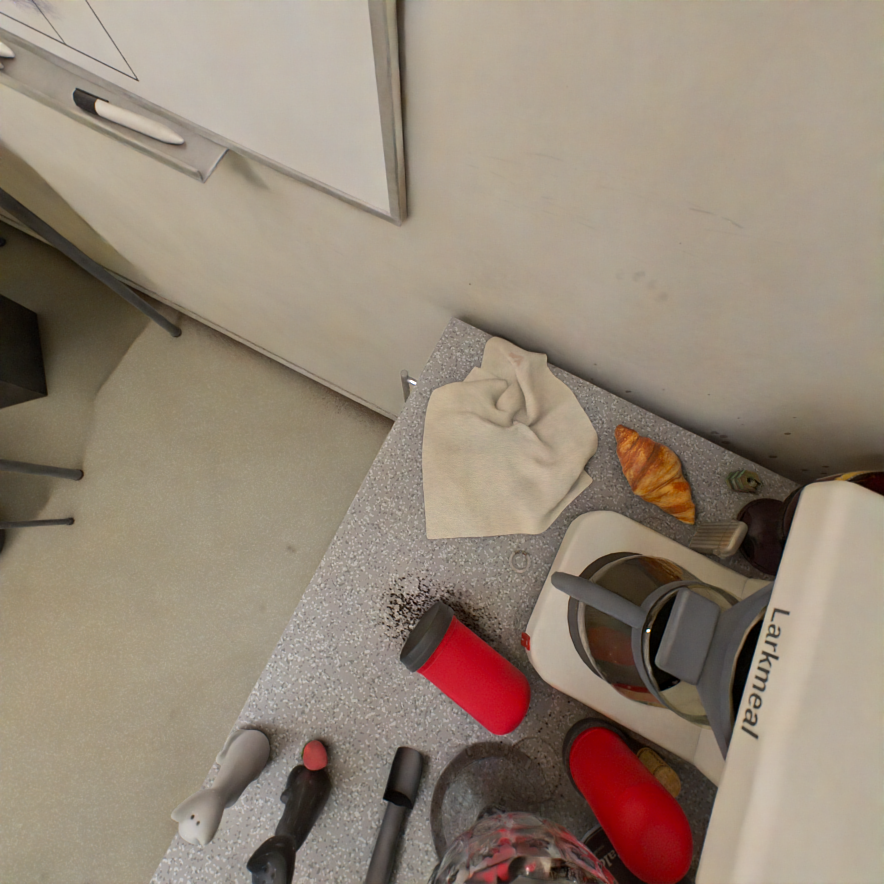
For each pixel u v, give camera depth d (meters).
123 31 0.378
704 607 0.228
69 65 0.458
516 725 0.401
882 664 0.179
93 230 1.104
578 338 0.495
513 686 0.409
